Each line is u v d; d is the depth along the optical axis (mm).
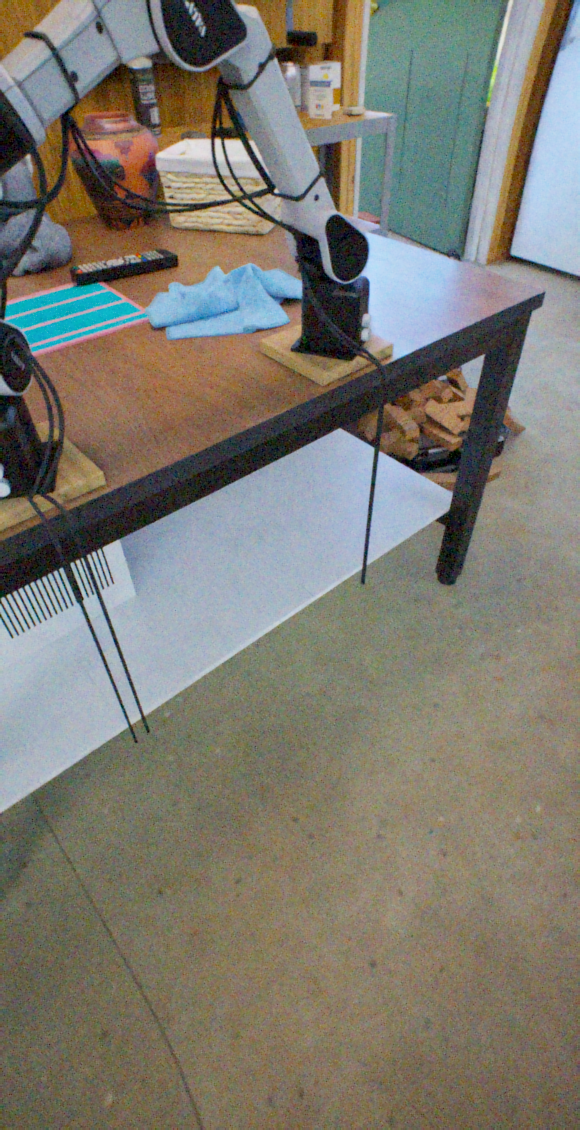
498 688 1281
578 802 1103
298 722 1228
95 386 788
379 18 3011
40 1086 845
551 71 2659
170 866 1036
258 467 777
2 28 1418
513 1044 860
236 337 888
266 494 1392
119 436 703
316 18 1847
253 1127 809
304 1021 877
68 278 1072
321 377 773
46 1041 871
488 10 2532
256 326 896
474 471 1242
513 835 1064
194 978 917
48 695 1012
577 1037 869
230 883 1015
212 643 1083
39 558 628
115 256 1152
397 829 1075
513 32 2514
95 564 1058
